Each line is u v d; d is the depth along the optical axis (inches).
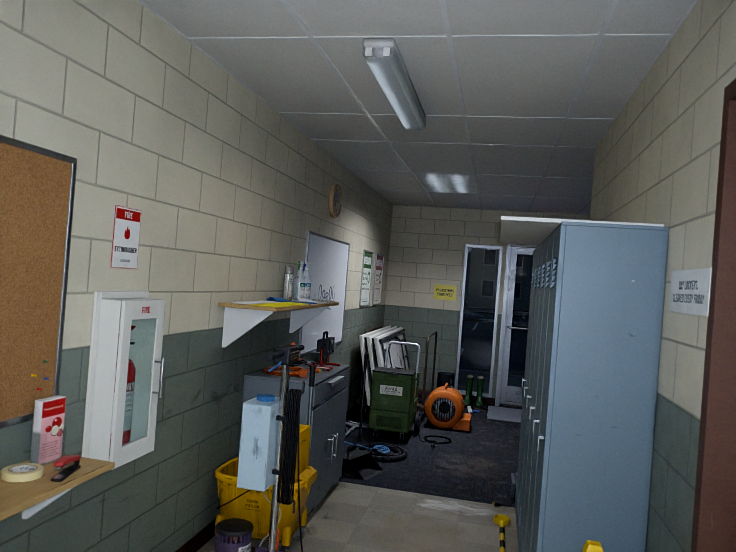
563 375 91.06
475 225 324.18
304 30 103.58
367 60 106.25
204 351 128.17
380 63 106.84
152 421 101.80
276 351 114.56
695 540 68.35
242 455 114.20
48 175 80.07
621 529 88.92
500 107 139.31
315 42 108.55
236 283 141.36
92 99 88.10
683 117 85.77
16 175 74.83
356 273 260.23
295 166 175.01
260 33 106.67
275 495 116.31
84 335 90.20
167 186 109.39
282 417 115.88
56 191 81.72
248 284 148.22
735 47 67.56
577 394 90.59
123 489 102.92
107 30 90.21
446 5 90.55
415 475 194.35
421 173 230.85
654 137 101.92
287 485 115.53
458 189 262.34
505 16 92.69
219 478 131.56
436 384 326.57
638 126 115.21
